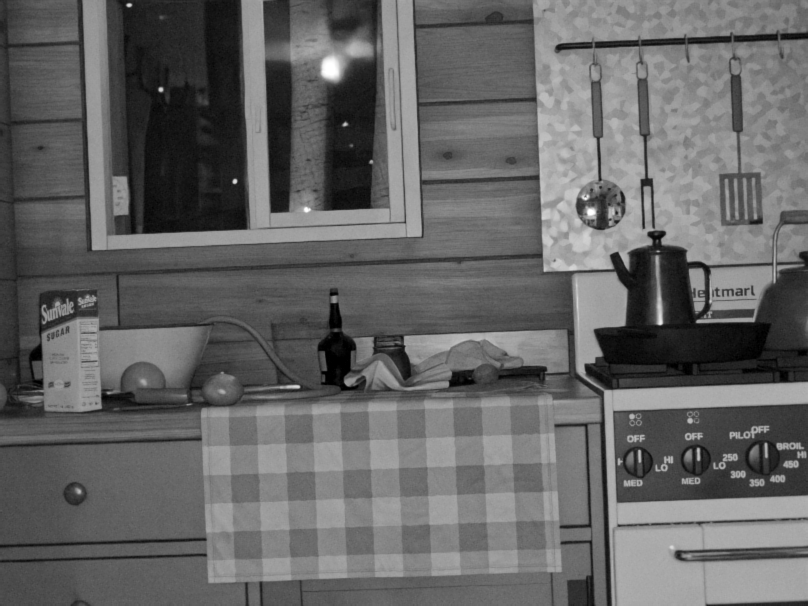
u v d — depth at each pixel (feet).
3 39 9.109
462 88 9.118
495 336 9.044
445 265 9.123
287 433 7.029
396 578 7.103
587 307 8.875
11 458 7.162
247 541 7.029
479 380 7.868
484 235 9.115
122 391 7.585
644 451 7.069
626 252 9.043
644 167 8.836
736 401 7.107
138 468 7.142
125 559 7.147
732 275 8.847
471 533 7.001
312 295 9.150
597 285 8.873
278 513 7.027
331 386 8.010
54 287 9.200
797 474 7.099
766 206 9.015
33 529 7.160
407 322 9.131
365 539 7.021
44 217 9.204
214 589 7.132
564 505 7.076
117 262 9.189
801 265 8.348
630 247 9.042
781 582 6.972
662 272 8.244
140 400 7.565
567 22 9.051
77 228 9.197
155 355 8.135
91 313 7.292
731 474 7.109
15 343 9.117
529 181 9.106
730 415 7.108
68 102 9.195
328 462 7.026
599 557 7.072
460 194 9.120
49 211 9.203
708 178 9.026
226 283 9.167
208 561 7.037
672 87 9.031
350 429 7.020
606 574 7.367
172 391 7.542
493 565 7.005
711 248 9.026
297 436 7.027
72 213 9.198
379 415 7.016
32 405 7.995
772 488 7.103
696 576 6.985
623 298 8.868
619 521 7.127
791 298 8.158
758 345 7.366
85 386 7.254
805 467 7.097
